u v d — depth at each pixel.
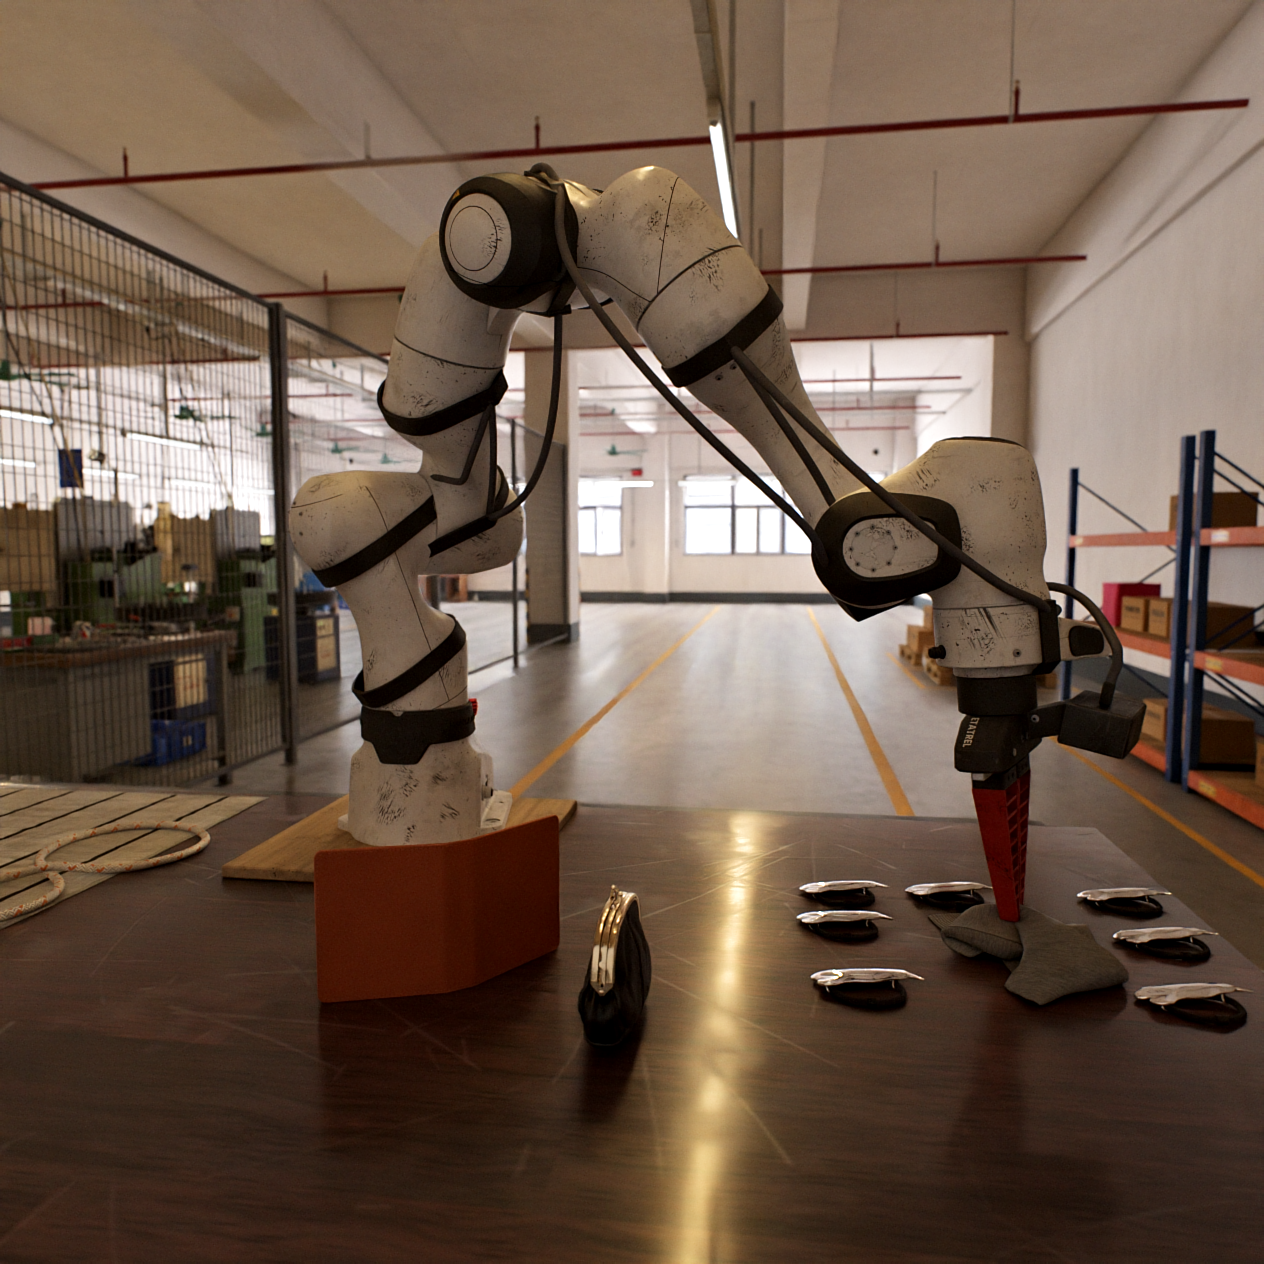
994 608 0.714
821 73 5.404
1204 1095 0.556
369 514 0.933
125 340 13.109
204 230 9.901
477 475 0.965
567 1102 0.549
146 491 18.576
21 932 0.795
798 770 5.274
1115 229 8.203
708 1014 0.653
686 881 0.916
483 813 1.064
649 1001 0.672
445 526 0.981
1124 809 4.474
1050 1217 0.454
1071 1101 0.550
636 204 0.750
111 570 7.590
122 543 8.056
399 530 0.950
